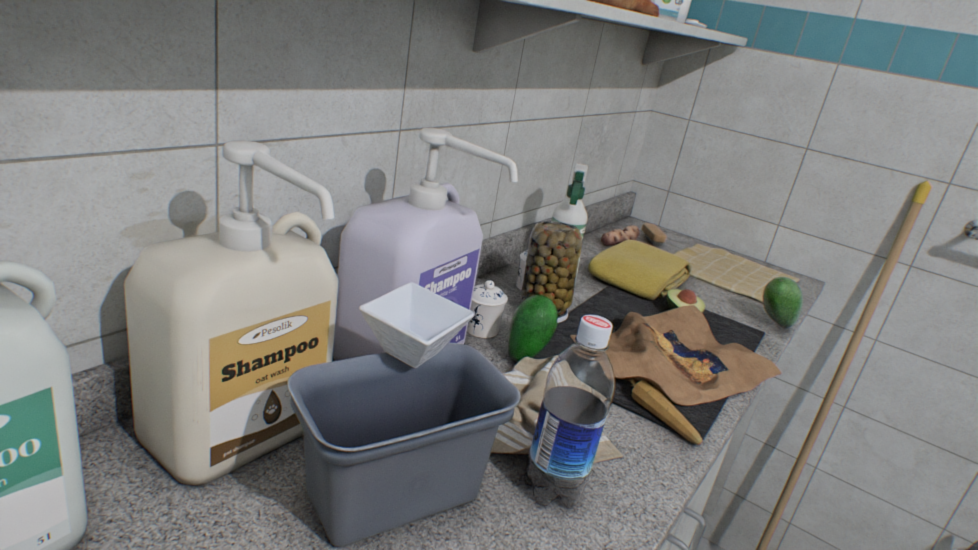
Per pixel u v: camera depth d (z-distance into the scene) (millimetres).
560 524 669
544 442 662
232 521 603
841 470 1651
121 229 649
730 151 1628
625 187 1775
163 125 646
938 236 1410
